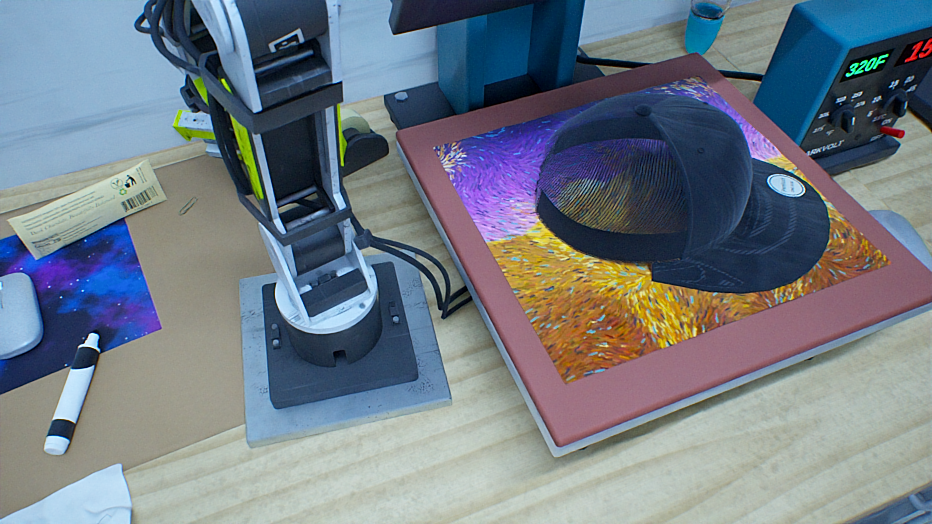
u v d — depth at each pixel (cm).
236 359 70.0
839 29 69.8
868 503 60.1
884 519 113.2
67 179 86.9
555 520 59.5
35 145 83.6
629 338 55.6
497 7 62.0
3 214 83.2
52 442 62.6
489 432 64.7
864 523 104.3
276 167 53.4
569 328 56.3
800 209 61.4
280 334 68.2
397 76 96.0
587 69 94.9
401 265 75.4
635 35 105.1
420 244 79.3
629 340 55.5
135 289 75.6
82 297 75.0
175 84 84.5
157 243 79.9
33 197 84.9
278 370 65.7
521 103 74.8
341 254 60.3
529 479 61.8
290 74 40.5
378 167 87.5
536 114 73.6
